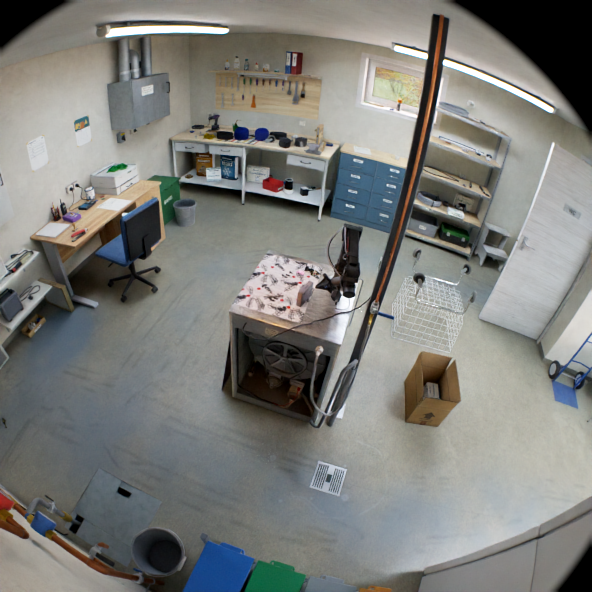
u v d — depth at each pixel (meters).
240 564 1.186
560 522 0.702
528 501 1.830
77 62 2.093
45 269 2.925
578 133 1.999
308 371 2.197
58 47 1.560
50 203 2.682
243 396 2.387
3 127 1.785
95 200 2.990
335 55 3.034
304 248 3.759
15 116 1.838
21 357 2.594
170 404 2.403
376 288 1.581
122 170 3.036
